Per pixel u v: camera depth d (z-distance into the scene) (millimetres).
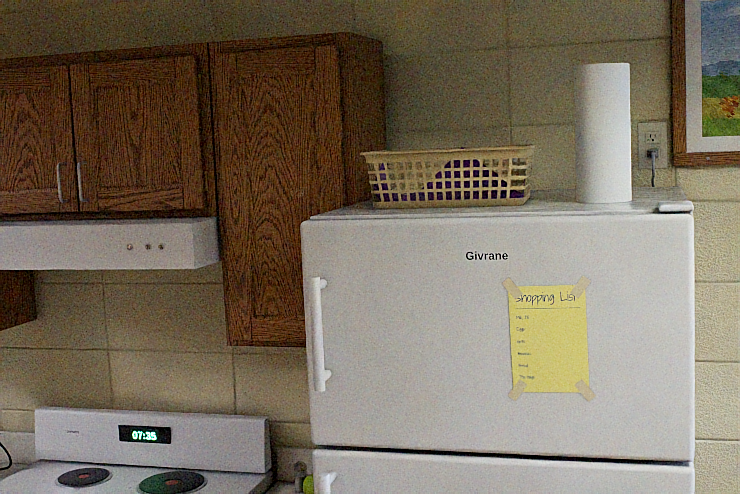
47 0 2863
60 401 3017
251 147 2400
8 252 2486
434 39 2563
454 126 2577
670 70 2411
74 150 2531
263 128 2385
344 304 1911
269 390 2816
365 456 1939
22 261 2478
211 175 2452
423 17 2564
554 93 2495
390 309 1887
